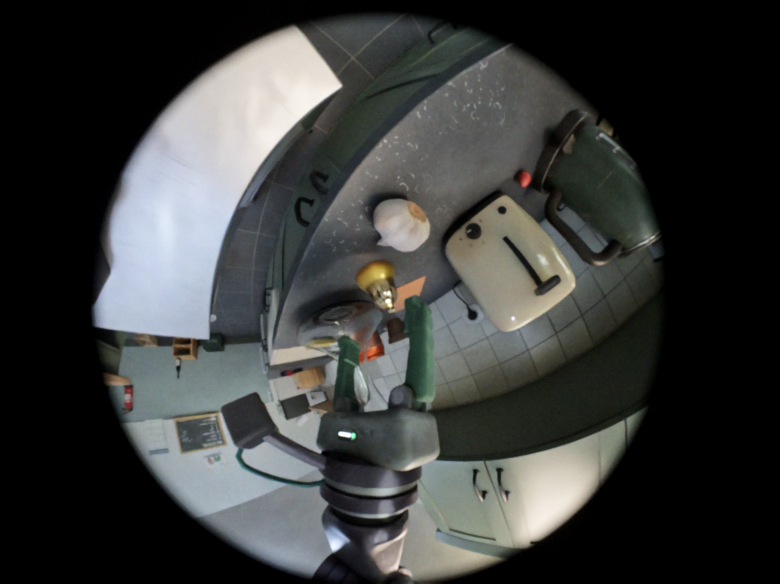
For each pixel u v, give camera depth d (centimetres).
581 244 8.4
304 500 56.7
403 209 10.0
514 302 13.4
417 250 22.4
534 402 22.9
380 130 6.8
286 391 119.1
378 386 85.1
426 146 7.8
